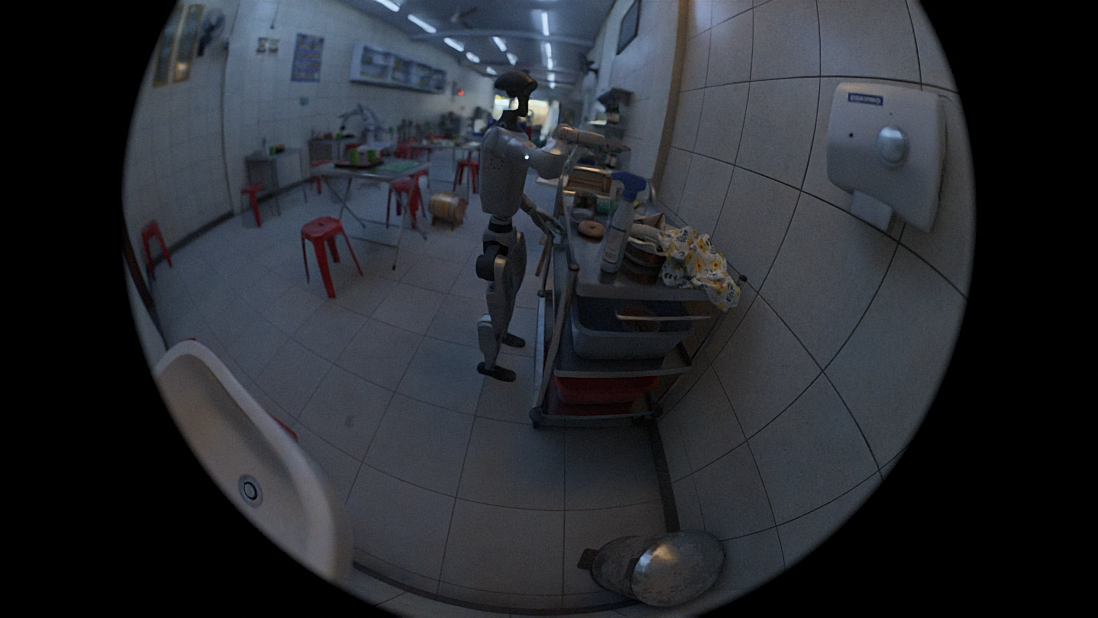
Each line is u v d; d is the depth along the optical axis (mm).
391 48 4375
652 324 806
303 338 868
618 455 721
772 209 513
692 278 573
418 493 443
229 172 1370
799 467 145
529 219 3026
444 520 368
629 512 457
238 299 781
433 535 292
